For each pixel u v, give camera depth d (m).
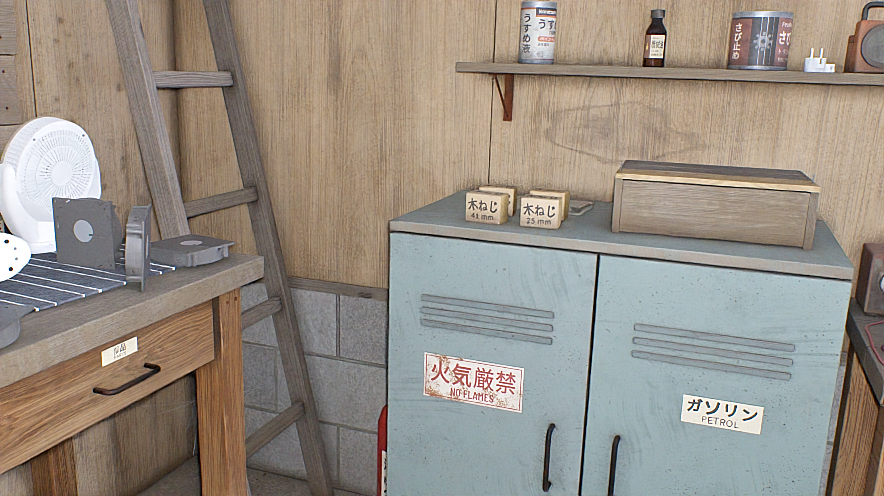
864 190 1.567
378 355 2.055
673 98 1.661
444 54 1.821
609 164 1.738
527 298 1.394
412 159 1.905
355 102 1.928
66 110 1.766
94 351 1.148
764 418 1.289
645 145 1.701
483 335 1.440
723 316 1.279
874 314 1.480
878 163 1.548
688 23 1.620
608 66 1.533
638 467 1.386
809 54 1.552
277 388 2.196
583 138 1.746
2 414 1.006
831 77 1.397
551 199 1.408
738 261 1.252
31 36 1.656
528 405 1.437
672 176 1.359
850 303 1.567
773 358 1.260
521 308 1.400
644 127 1.694
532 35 1.622
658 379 1.339
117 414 2.027
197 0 2.029
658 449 1.366
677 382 1.329
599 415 1.392
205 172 2.132
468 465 1.509
